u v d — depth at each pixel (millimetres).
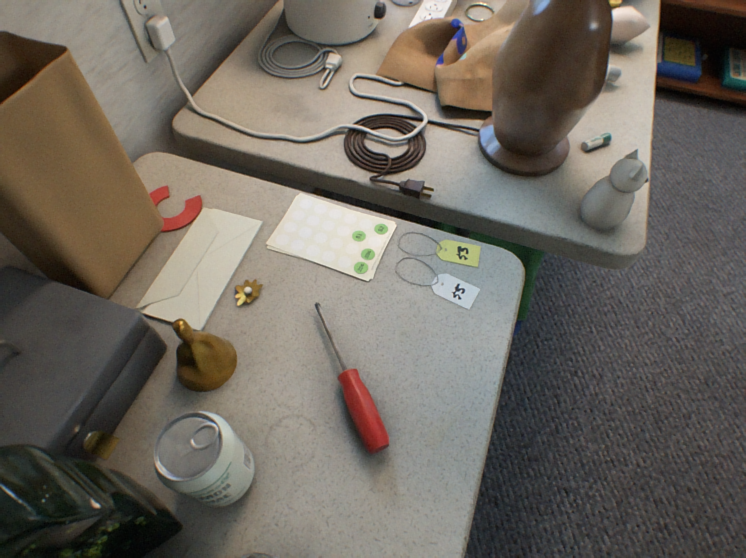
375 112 798
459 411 525
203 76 867
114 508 347
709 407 1286
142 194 595
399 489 481
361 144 755
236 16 909
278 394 533
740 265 1542
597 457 1212
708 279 1511
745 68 1916
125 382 499
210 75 886
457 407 527
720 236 1606
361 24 882
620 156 748
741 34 1969
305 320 584
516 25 606
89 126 491
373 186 710
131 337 486
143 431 509
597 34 559
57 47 450
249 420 517
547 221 674
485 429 515
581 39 558
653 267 1534
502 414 1269
